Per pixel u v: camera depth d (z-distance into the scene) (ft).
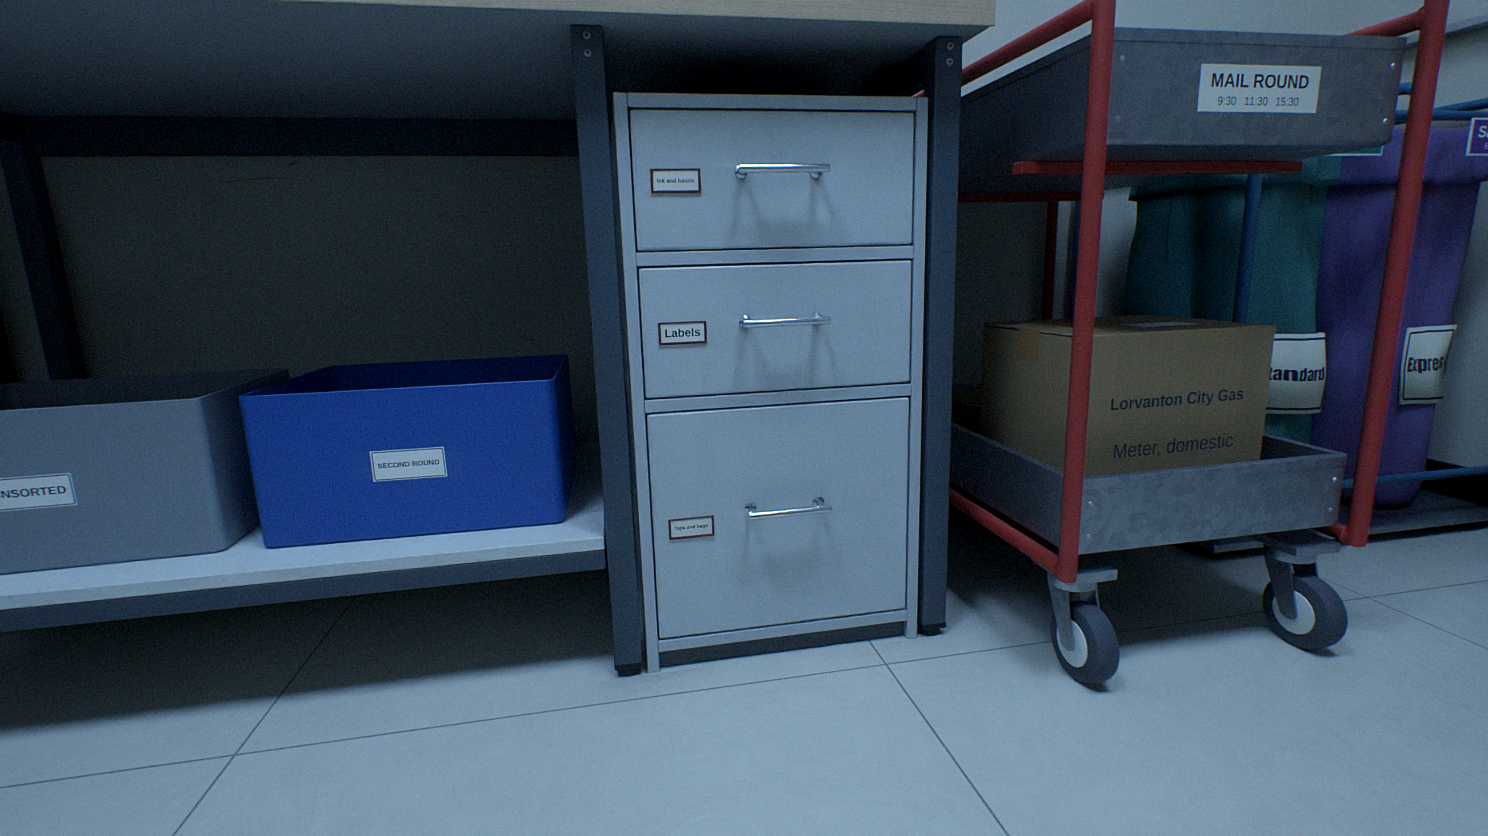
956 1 2.663
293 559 2.830
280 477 2.894
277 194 4.147
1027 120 2.938
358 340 4.378
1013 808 2.289
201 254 4.130
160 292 4.127
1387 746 2.523
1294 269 3.970
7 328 4.016
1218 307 4.145
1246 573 3.910
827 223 2.887
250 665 3.276
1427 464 4.817
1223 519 2.957
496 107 3.819
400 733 2.757
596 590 3.939
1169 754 2.515
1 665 3.340
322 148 3.963
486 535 3.028
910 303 3.024
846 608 3.238
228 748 2.698
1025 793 2.352
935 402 3.119
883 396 3.077
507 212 4.403
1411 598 3.578
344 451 2.918
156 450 2.794
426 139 4.054
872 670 3.087
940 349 3.076
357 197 4.229
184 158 4.025
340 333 4.351
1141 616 3.479
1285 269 3.976
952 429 3.760
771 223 2.844
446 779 2.498
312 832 2.276
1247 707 2.761
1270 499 2.984
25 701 3.044
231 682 3.142
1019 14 4.783
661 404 2.897
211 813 2.371
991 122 3.206
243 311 4.227
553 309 4.565
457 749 2.654
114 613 2.664
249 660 3.319
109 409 2.732
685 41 2.801
